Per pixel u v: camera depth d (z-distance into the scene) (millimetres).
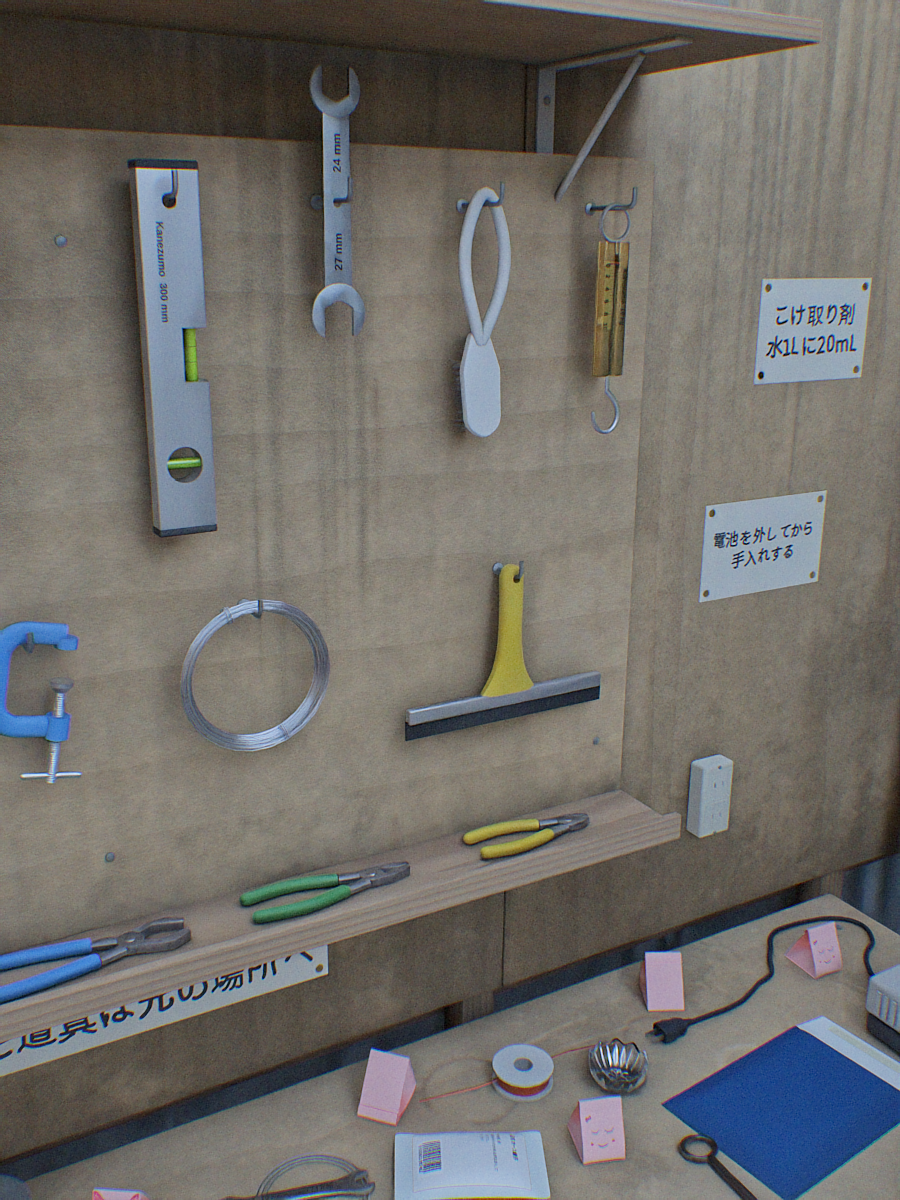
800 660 1549
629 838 1275
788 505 1464
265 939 1074
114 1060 1189
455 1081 1312
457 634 1229
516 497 1222
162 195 920
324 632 1150
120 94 963
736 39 986
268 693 1136
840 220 1388
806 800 1628
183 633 1077
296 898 1161
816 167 1349
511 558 1239
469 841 1258
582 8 882
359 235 1064
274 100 1026
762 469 1428
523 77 1138
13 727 988
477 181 1109
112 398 992
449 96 1105
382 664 1192
